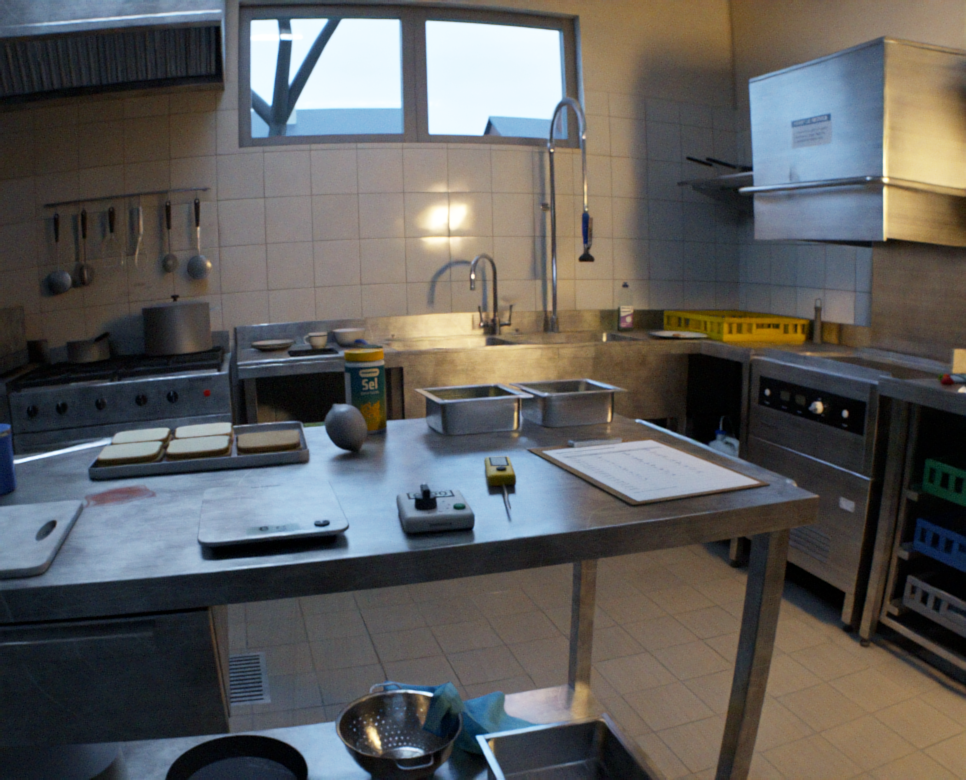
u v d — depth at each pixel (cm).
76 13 188.5
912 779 153.3
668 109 339.4
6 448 104.4
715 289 369.8
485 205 330.8
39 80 255.2
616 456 115.6
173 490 105.4
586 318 353.6
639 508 91.9
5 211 278.2
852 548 220.3
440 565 82.2
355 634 250.0
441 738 144.0
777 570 98.7
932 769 155.6
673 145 344.8
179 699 79.0
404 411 273.3
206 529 83.2
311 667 228.5
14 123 269.3
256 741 145.5
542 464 113.6
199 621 77.4
